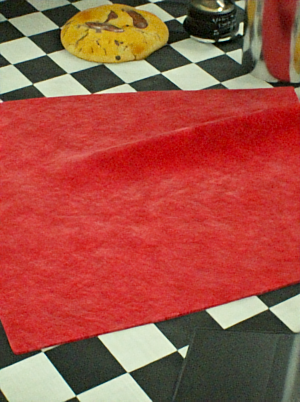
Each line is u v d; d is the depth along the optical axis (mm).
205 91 810
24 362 566
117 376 558
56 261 635
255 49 816
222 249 646
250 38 817
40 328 585
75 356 570
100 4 946
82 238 654
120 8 901
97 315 595
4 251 643
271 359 553
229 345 568
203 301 606
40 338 579
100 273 626
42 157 731
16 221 668
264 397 530
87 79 829
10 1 950
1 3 947
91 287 615
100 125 767
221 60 858
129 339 582
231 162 725
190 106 791
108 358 569
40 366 564
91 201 687
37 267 630
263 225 667
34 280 620
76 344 578
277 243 652
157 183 705
